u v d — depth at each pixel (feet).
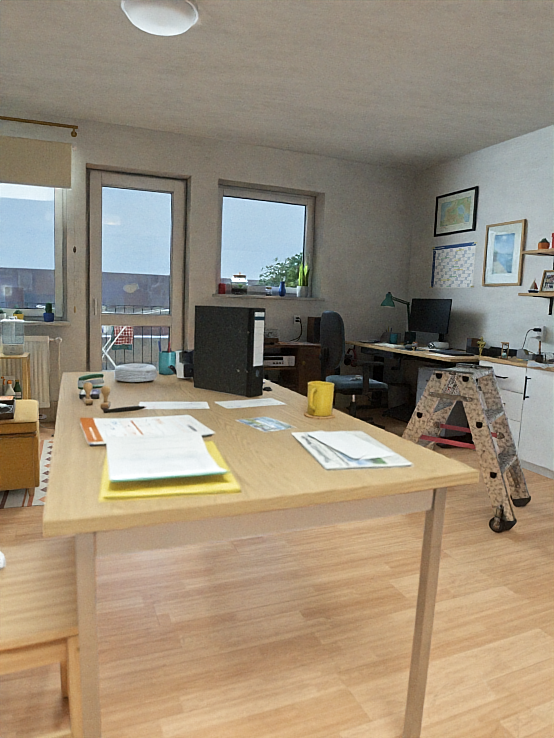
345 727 4.095
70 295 13.785
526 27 8.038
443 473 3.368
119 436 3.633
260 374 5.946
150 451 3.490
